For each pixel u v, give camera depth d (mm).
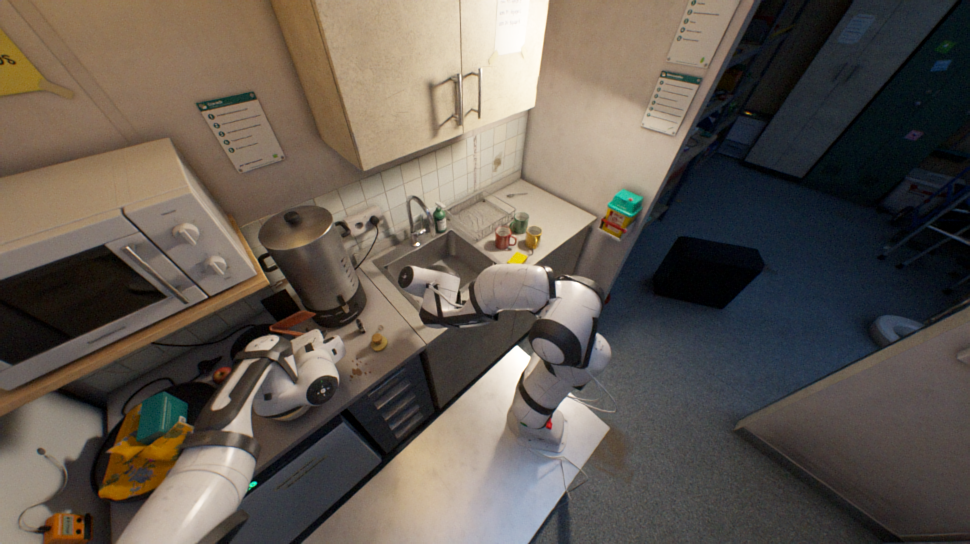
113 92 714
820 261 2668
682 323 2249
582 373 649
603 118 1431
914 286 2455
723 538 1425
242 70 841
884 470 1265
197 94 808
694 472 1607
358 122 816
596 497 1540
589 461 1650
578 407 1145
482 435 1084
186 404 921
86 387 1004
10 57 604
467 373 1743
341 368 1103
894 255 2704
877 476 1295
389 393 1245
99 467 816
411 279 862
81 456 868
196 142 858
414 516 930
